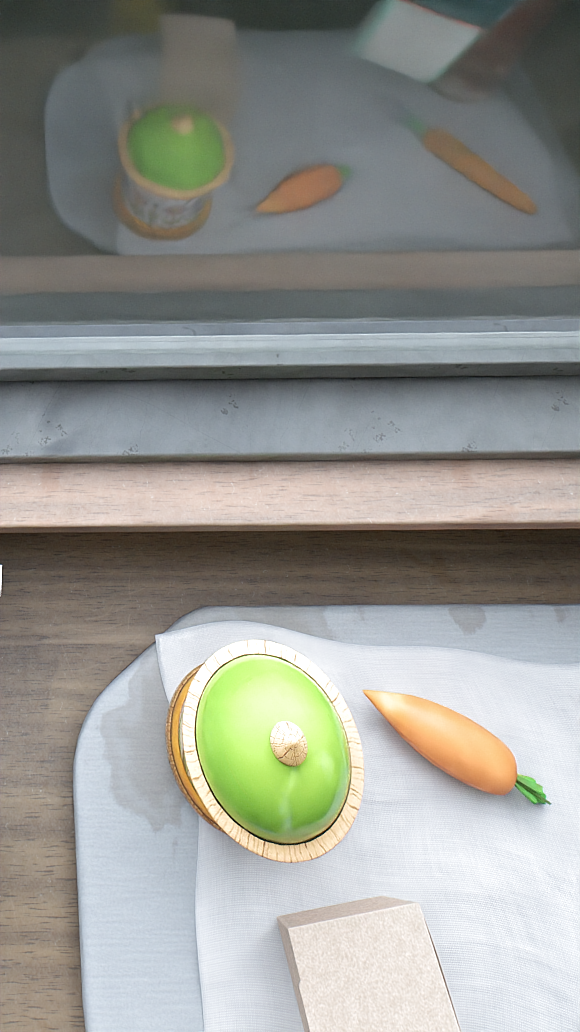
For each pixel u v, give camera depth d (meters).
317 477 0.622
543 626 0.670
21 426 0.631
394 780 0.613
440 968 0.513
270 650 0.574
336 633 0.671
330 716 0.530
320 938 0.520
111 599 0.717
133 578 0.726
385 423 0.626
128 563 0.733
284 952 0.560
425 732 0.599
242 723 0.522
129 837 0.598
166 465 0.630
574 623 0.671
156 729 0.636
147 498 0.616
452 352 0.625
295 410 0.634
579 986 0.547
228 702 0.536
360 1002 0.503
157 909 0.575
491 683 0.647
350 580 0.721
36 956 0.585
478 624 0.672
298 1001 0.536
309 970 0.512
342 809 0.520
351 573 0.724
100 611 0.711
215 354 0.628
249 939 0.564
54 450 0.620
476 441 0.617
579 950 0.558
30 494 0.620
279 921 0.554
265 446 0.618
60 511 0.612
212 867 0.586
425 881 0.580
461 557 0.730
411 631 0.670
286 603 0.712
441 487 0.616
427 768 0.617
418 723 0.602
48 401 0.642
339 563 0.729
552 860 0.585
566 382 0.642
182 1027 0.541
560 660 0.656
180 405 0.638
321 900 0.575
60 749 0.655
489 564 0.726
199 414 0.634
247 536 0.744
